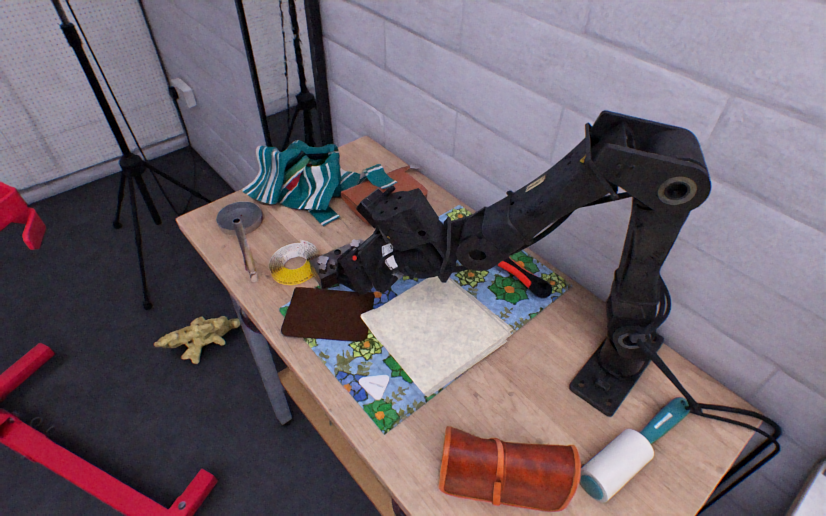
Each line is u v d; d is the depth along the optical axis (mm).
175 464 1576
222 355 1861
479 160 997
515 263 910
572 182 562
